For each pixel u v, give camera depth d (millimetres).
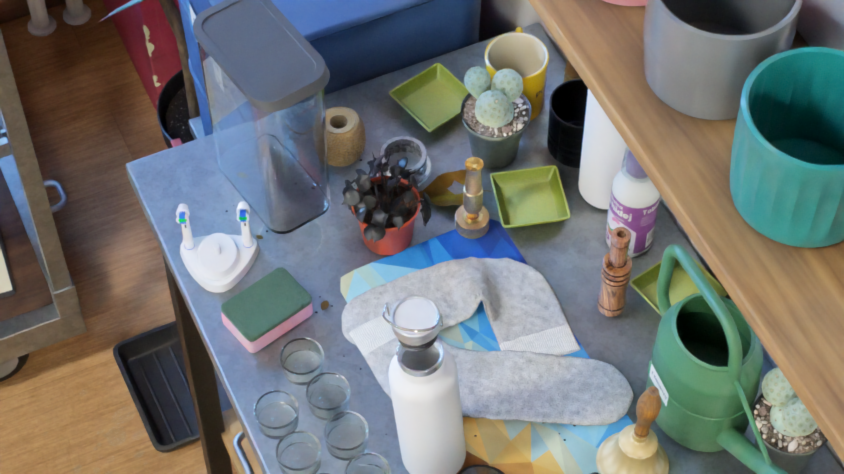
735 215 1622
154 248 3292
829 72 1596
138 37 3365
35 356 3151
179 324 2536
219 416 2740
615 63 1734
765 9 1713
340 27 2296
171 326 3142
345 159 2257
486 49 2271
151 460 3024
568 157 2254
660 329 1974
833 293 1569
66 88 3530
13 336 2929
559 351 2095
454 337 2116
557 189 2233
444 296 2143
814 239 1584
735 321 2007
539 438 2033
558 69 2374
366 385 2078
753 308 1560
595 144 2136
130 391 3060
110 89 3528
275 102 1998
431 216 2227
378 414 2054
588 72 1728
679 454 2021
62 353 3154
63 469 3014
